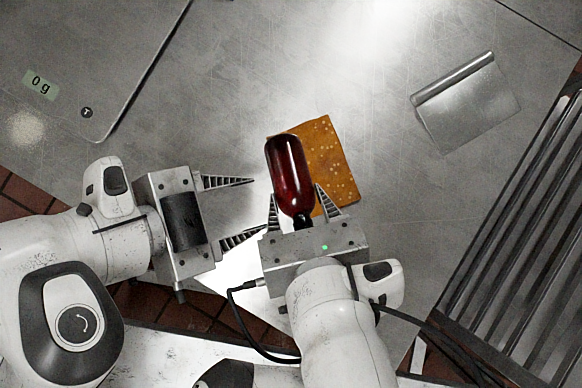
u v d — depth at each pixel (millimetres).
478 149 917
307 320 556
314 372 519
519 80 919
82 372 484
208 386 537
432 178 916
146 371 992
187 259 616
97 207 568
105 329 497
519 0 922
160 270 634
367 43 920
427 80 919
